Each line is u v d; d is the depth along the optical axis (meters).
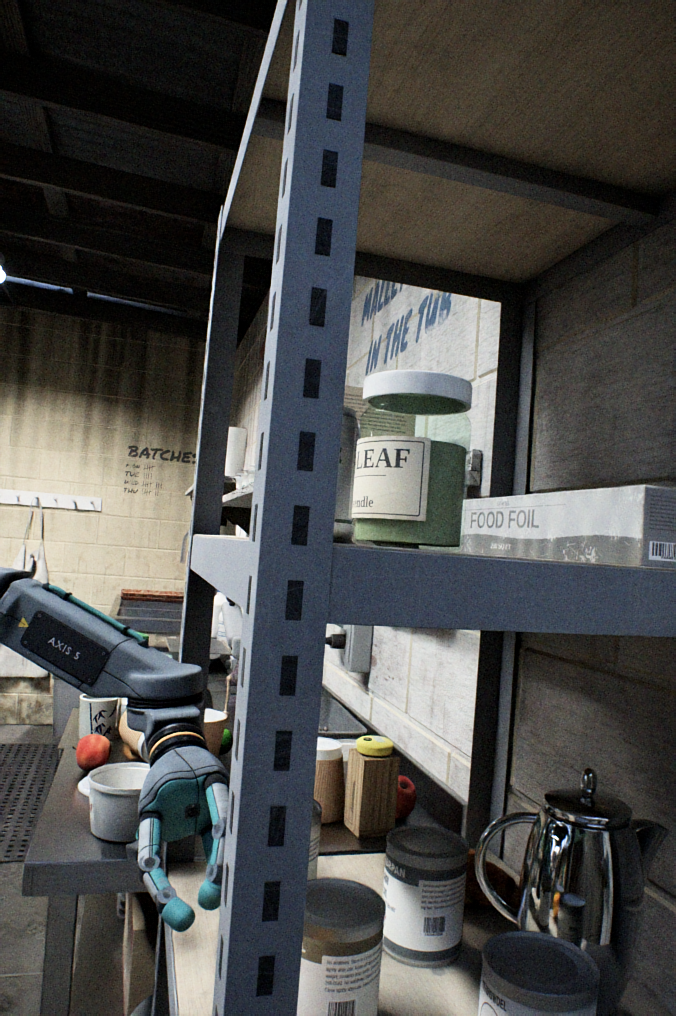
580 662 0.840
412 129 0.666
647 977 0.677
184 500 4.923
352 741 1.297
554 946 0.543
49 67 2.309
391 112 0.642
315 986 0.543
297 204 0.364
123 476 4.813
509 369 1.022
